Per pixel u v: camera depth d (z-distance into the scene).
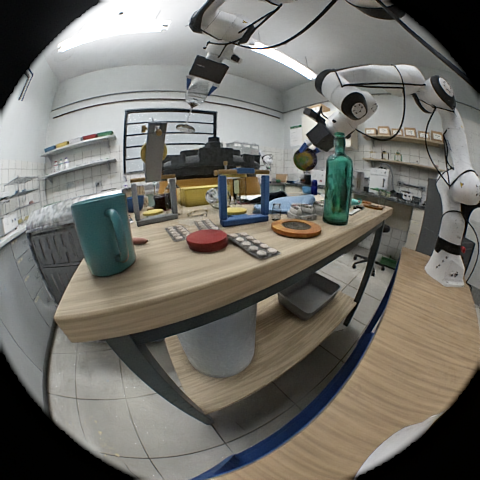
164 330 0.182
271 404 0.514
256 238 0.280
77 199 0.521
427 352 0.116
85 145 1.385
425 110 0.227
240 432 0.360
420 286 0.299
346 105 0.307
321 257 0.275
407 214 1.544
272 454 0.059
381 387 0.111
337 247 0.306
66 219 0.474
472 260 0.532
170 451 0.184
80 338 0.088
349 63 1.316
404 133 1.283
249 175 1.269
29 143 0.524
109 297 0.122
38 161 0.841
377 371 0.142
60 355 0.408
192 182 1.072
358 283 1.424
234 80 2.251
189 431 0.335
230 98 2.319
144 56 1.171
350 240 0.343
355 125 0.390
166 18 0.560
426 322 0.181
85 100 1.100
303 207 0.416
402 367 0.124
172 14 0.521
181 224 0.365
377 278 1.447
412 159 1.310
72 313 0.087
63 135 1.096
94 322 0.099
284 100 2.876
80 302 0.104
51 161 1.078
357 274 1.578
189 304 0.154
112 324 0.110
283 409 0.477
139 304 0.125
